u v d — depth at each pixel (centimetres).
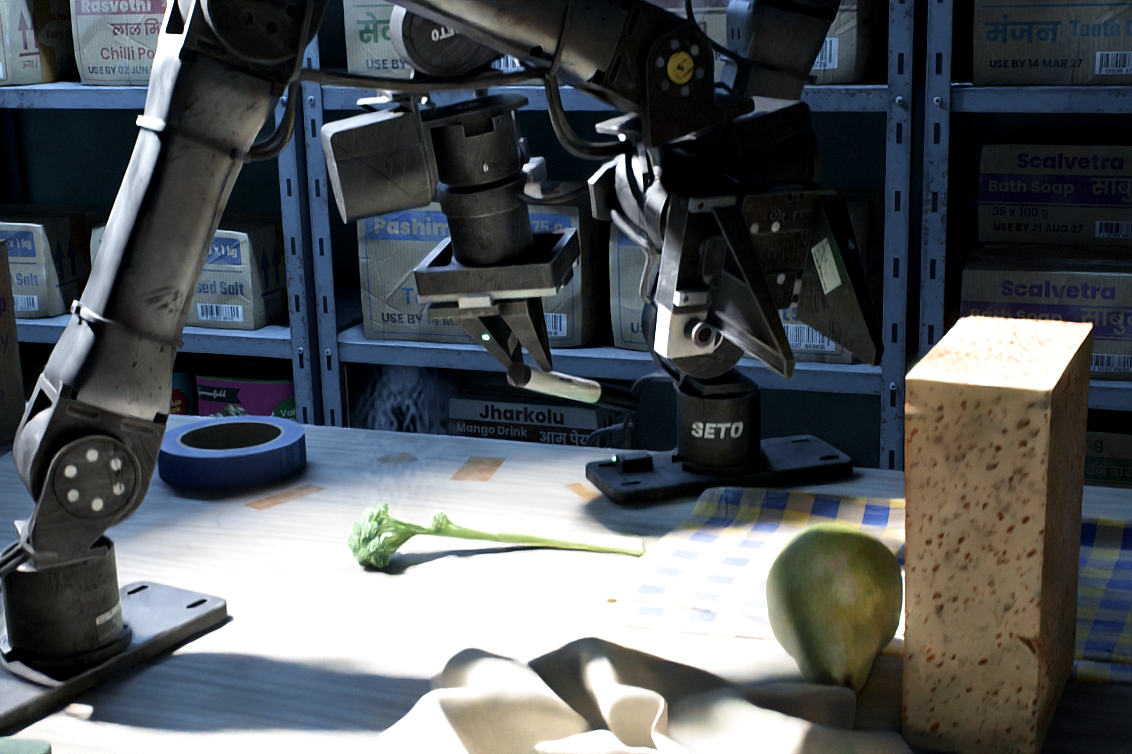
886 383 247.9
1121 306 237.2
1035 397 71.1
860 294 91.4
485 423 305.6
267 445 122.0
